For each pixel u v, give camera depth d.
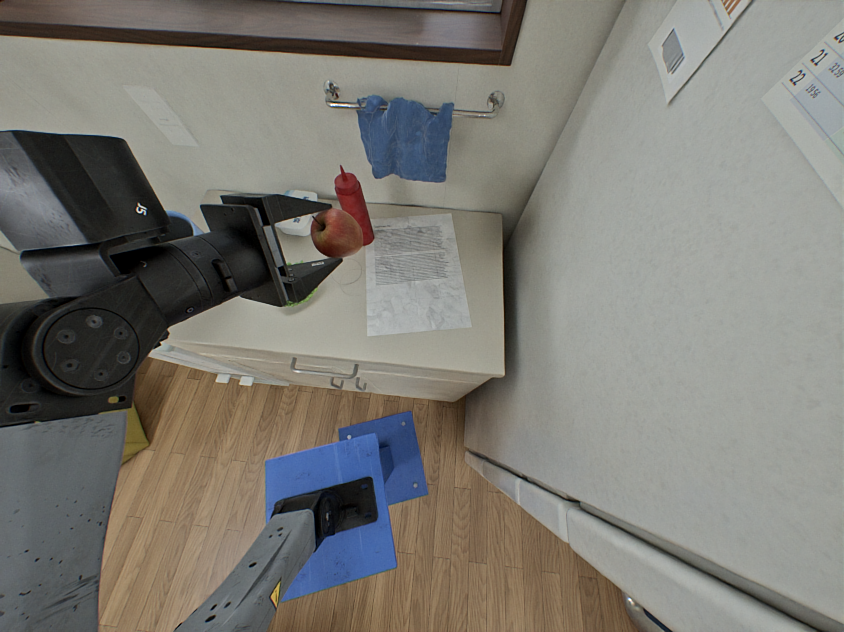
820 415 0.144
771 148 0.178
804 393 0.151
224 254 0.230
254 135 0.605
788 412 0.157
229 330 0.597
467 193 0.690
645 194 0.284
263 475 1.233
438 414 1.337
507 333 0.729
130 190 0.172
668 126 0.263
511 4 0.378
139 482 1.221
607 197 0.348
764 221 0.178
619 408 0.291
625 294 0.299
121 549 1.127
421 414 1.337
